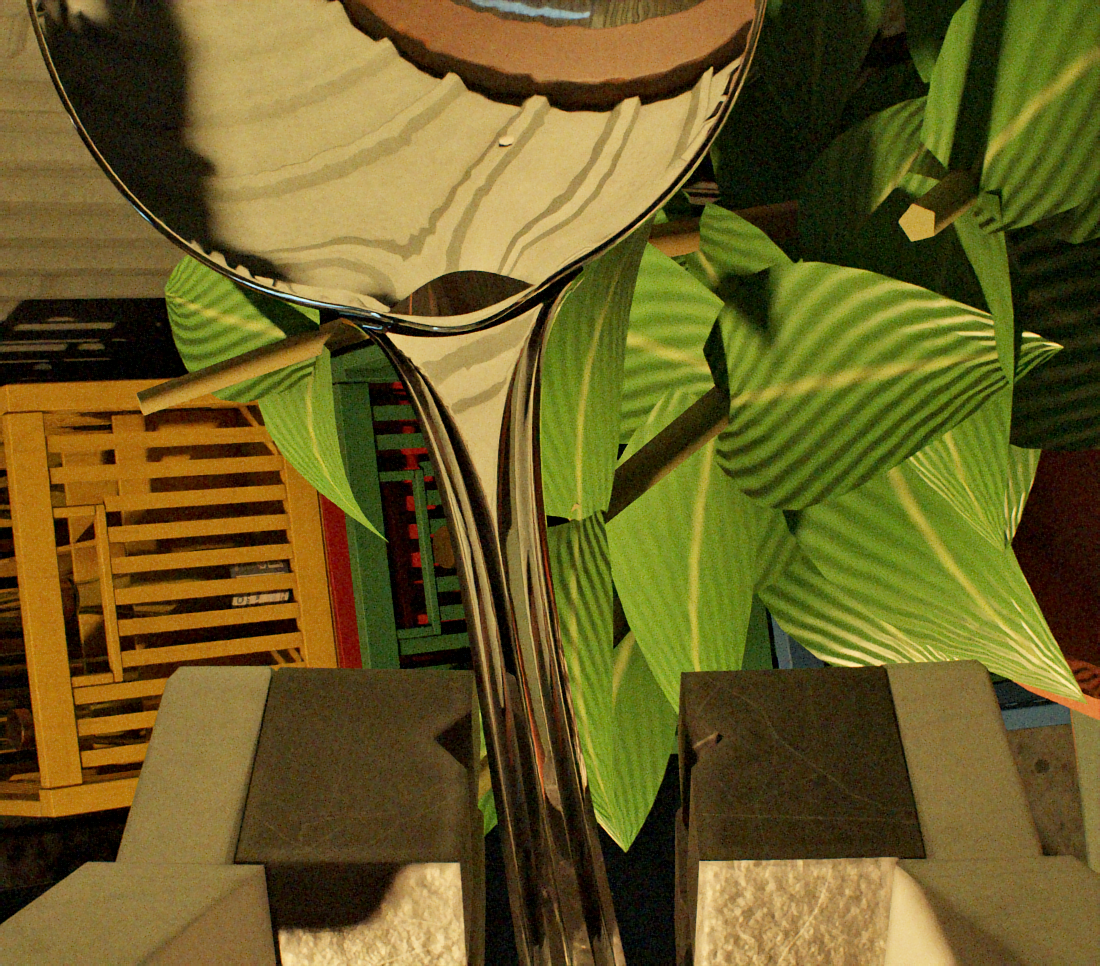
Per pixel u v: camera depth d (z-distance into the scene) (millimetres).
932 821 87
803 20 251
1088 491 314
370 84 113
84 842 1992
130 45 110
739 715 95
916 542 185
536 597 97
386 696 96
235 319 232
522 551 98
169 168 108
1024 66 154
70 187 1211
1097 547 309
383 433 1738
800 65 252
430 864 86
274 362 225
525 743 93
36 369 1867
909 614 188
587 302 160
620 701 235
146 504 1476
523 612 96
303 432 232
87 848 1993
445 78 113
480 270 107
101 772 1639
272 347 225
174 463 1494
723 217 235
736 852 86
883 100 243
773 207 247
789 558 220
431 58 113
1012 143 155
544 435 161
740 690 96
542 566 97
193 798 89
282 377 229
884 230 164
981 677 97
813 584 238
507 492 99
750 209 246
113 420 1579
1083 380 191
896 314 159
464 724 95
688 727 95
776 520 222
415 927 87
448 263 107
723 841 87
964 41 157
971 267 158
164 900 83
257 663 1632
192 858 86
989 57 156
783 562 220
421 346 103
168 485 1602
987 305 156
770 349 168
